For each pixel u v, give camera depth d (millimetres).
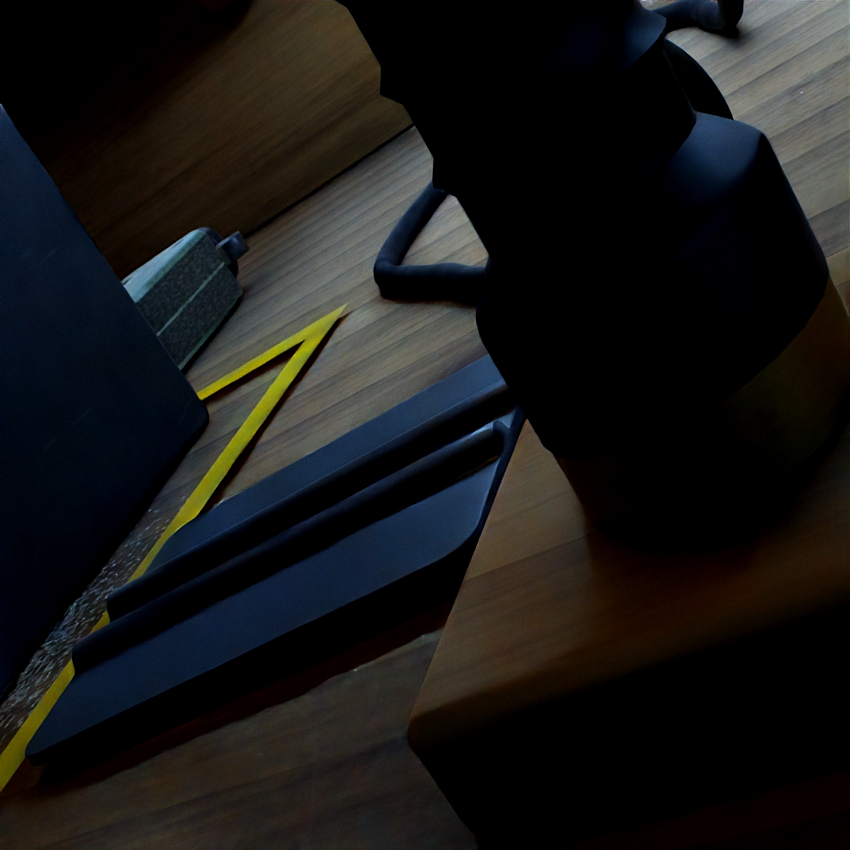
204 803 175
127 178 715
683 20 411
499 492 157
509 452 198
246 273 590
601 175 113
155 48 672
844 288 143
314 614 190
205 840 166
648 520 123
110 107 697
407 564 183
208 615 219
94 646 236
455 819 135
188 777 185
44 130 717
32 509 300
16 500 297
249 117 674
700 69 173
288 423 316
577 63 111
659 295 112
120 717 207
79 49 686
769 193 116
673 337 113
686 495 119
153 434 347
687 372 114
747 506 118
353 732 165
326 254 491
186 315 480
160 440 349
